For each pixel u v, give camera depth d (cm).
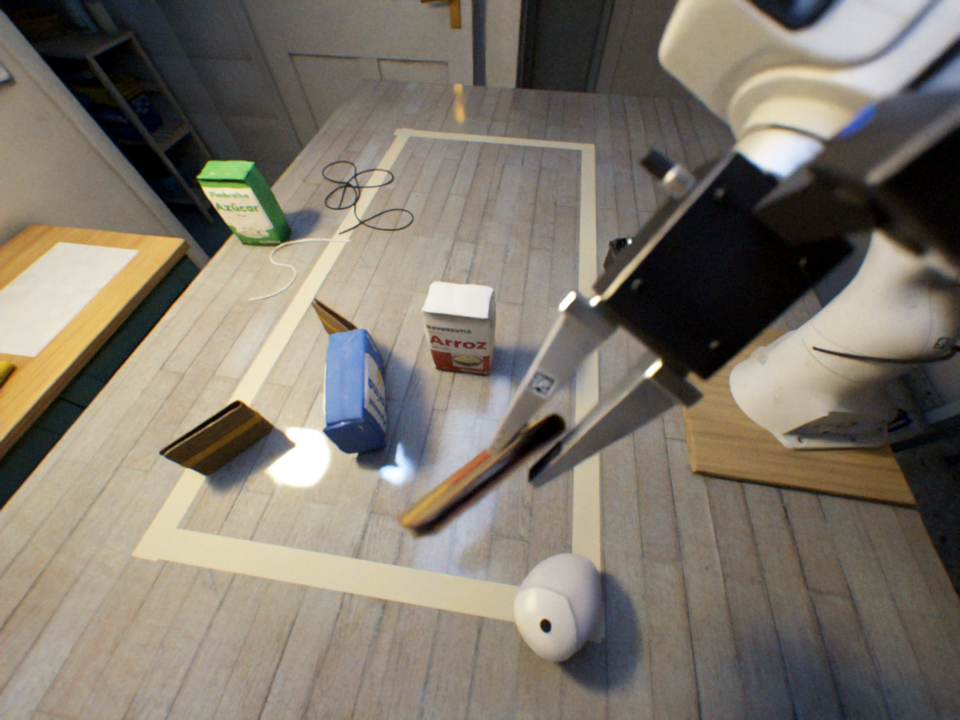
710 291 16.1
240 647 42.4
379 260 78.9
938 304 37.4
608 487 52.4
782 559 47.3
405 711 39.4
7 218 84.3
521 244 81.7
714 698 39.9
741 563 47.0
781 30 12.2
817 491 51.4
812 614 44.1
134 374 63.1
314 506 51.0
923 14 11.1
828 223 12.7
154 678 40.9
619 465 54.1
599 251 80.4
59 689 40.4
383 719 39.1
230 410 50.6
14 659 41.9
